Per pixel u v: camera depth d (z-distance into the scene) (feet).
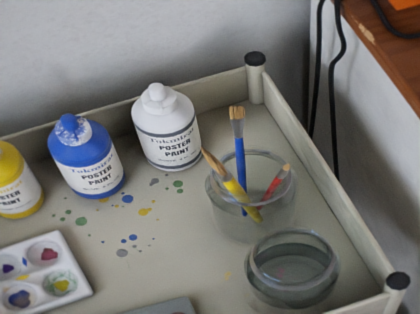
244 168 2.864
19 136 3.087
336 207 3.034
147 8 2.945
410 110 2.675
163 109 2.872
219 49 3.308
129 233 3.117
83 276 3.006
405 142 2.850
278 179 2.686
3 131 3.340
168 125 2.920
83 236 3.122
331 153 3.795
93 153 2.888
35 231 3.143
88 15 2.877
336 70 3.191
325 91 3.449
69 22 2.878
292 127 3.109
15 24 2.795
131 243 3.097
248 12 3.149
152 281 3.018
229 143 3.281
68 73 3.139
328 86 3.063
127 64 3.207
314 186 3.167
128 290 3.005
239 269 3.021
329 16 2.977
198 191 3.186
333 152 3.476
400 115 2.779
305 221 3.099
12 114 3.257
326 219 3.097
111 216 3.156
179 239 3.093
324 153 3.908
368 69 2.863
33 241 3.080
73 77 3.171
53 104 3.286
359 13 2.691
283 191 2.770
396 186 3.148
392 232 3.455
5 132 3.351
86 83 3.232
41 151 3.237
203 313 2.946
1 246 3.120
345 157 3.615
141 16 2.974
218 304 2.959
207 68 3.402
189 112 2.946
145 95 2.890
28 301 2.993
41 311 2.958
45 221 3.161
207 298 2.973
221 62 3.394
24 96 3.178
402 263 3.512
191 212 3.145
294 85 3.733
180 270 3.033
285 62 3.542
